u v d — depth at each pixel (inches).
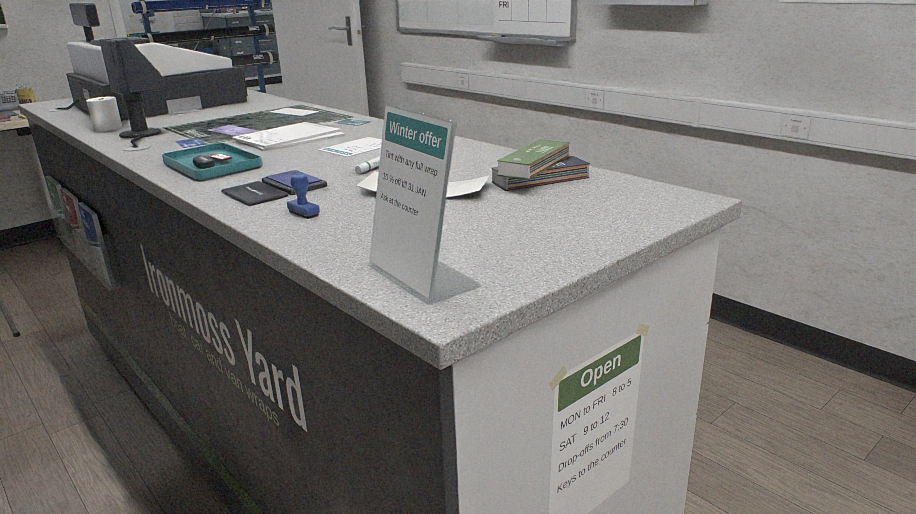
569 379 36.06
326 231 39.79
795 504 66.63
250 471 55.68
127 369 85.24
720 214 41.08
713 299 101.31
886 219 80.15
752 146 89.97
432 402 29.87
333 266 34.96
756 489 68.72
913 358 82.39
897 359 83.74
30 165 138.07
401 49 140.71
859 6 75.80
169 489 71.47
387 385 32.66
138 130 66.44
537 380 34.08
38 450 78.13
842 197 83.20
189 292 53.82
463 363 29.78
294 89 167.53
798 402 82.04
